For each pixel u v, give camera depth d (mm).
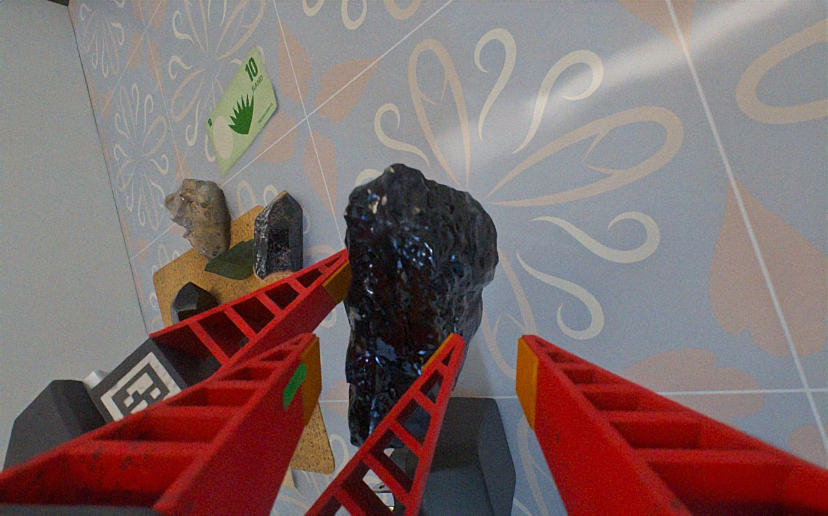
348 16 283
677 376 185
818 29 144
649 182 182
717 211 168
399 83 263
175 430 67
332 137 309
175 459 56
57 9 655
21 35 608
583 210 201
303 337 106
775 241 158
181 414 66
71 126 626
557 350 95
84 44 641
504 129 222
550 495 232
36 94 602
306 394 96
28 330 526
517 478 245
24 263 541
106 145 636
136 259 616
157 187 531
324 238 330
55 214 581
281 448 81
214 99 411
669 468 54
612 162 191
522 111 214
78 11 639
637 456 54
